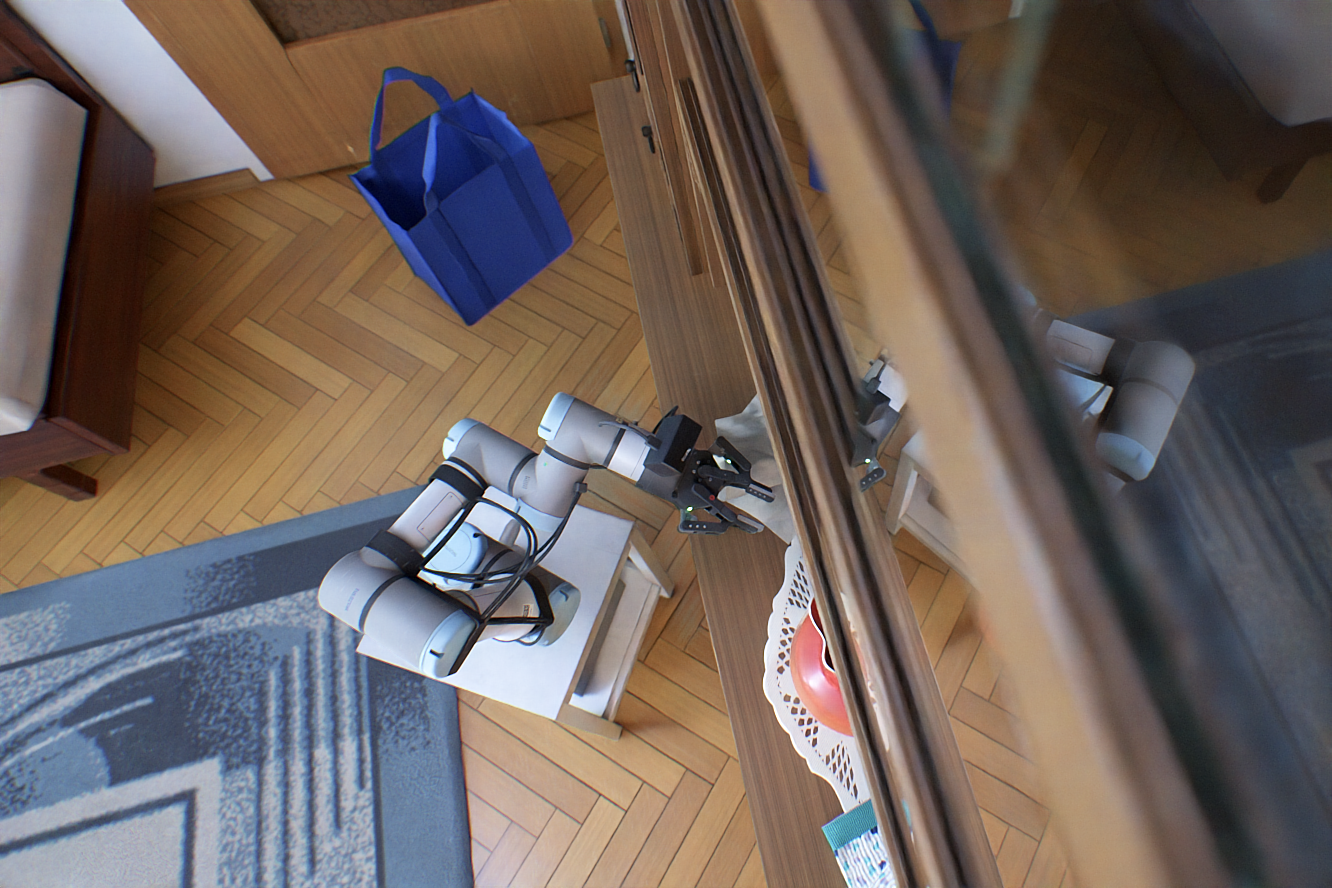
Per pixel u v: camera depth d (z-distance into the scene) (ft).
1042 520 0.476
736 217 1.886
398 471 6.395
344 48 6.663
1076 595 0.457
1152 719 0.413
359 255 7.276
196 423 6.586
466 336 6.909
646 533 6.167
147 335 6.943
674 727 5.582
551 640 3.903
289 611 5.913
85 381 5.527
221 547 6.121
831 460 1.553
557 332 6.918
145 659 5.776
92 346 5.671
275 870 5.211
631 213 4.861
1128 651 0.427
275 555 6.091
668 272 4.680
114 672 5.740
